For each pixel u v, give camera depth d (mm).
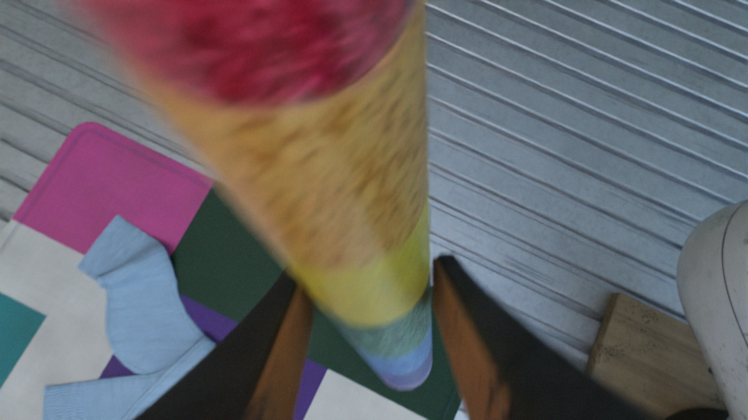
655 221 505
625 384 452
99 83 518
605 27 557
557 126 532
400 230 54
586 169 518
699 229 309
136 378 450
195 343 448
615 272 492
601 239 499
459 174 510
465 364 69
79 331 460
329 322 470
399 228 53
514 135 522
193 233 484
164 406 51
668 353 459
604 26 556
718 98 539
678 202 511
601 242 500
